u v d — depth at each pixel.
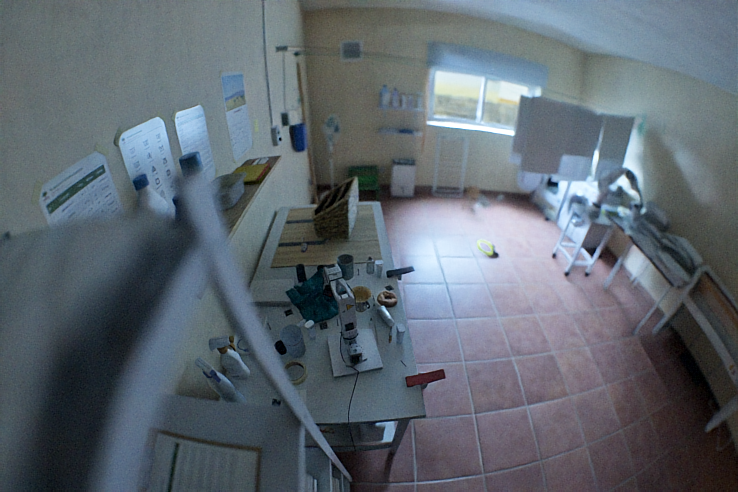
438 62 2.887
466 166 3.873
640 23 0.792
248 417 0.379
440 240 3.077
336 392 0.852
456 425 1.476
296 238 1.546
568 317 2.125
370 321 1.101
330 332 1.054
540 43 2.517
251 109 1.276
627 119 1.910
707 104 0.879
